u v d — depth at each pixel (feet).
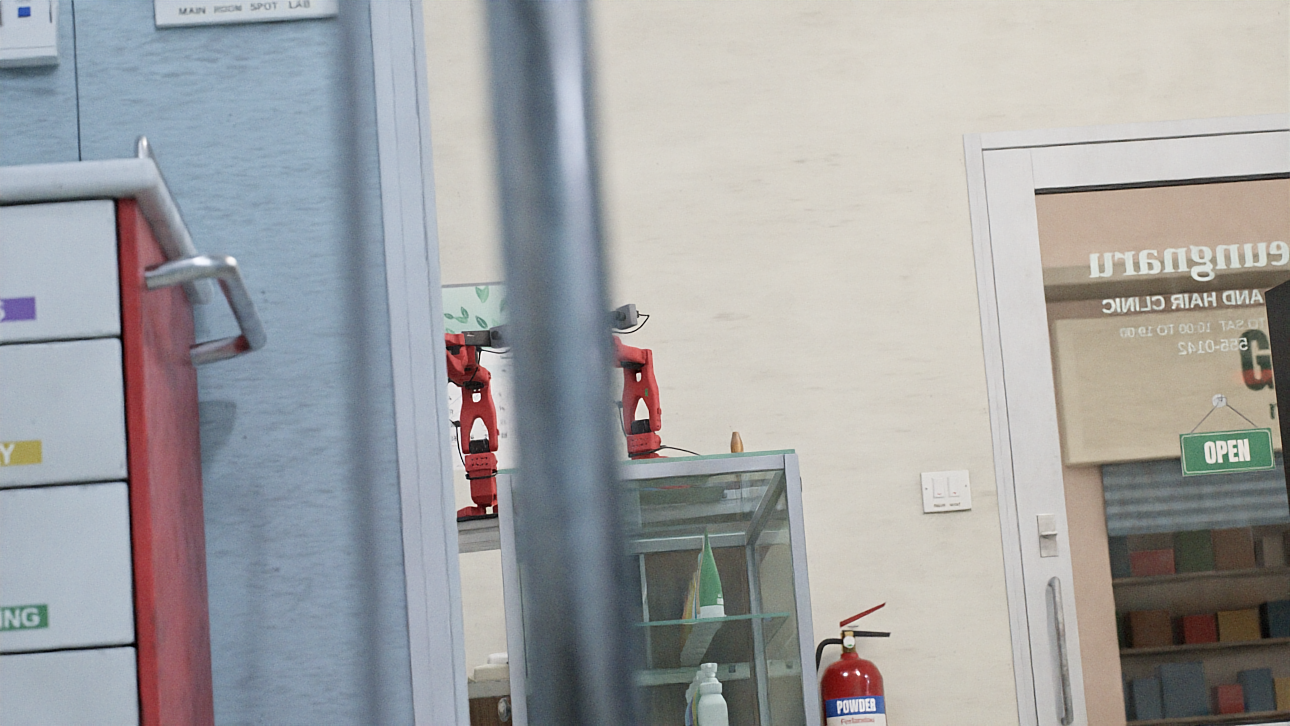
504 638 23.651
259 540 10.063
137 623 8.409
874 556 23.865
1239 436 24.103
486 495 17.697
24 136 10.276
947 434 24.058
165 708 8.495
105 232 8.550
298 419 10.139
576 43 2.669
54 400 8.461
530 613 2.589
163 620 8.590
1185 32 24.715
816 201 24.358
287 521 10.077
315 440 10.128
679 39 24.557
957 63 24.602
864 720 23.074
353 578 10.051
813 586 23.807
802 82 24.529
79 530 8.399
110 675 8.332
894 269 24.281
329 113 10.328
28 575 8.372
